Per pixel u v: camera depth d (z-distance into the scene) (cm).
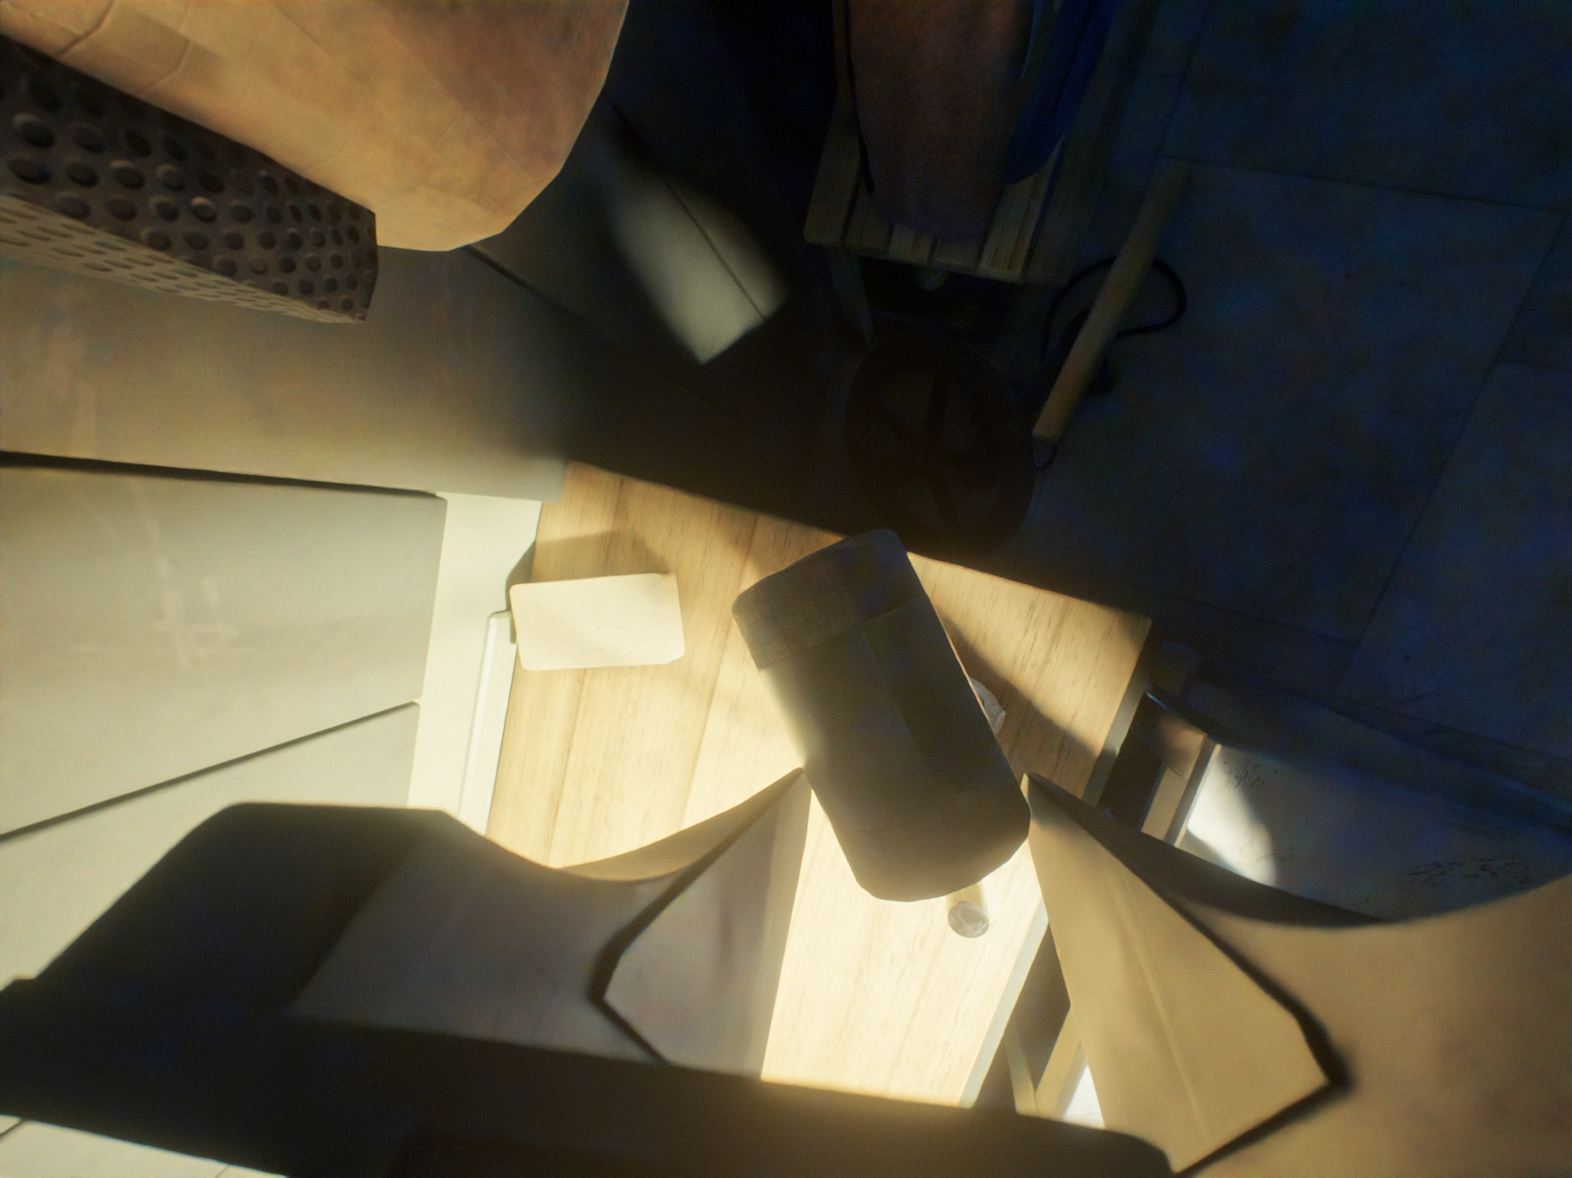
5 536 16.7
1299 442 97.4
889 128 49.9
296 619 25.6
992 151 50.2
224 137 6.4
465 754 42.4
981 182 54.3
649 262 43.3
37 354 16.3
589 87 9.2
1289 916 5.3
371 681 30.4
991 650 36.3
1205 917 5.8
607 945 5.5
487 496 34.8
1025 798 12.5
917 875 11.1
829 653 11.2
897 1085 42.4
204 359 19.9
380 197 8.2
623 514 40.6
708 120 45.3
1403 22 86.8
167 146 5.9
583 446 42.2
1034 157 53.0
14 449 16.5
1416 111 87.9
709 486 68.3
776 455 92.0
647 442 51.1
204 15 5.4
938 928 39.9
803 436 105.4
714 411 63.2
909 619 11.5
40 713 18.6
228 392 20.8
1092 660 35.1
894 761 11.0
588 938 5.2
